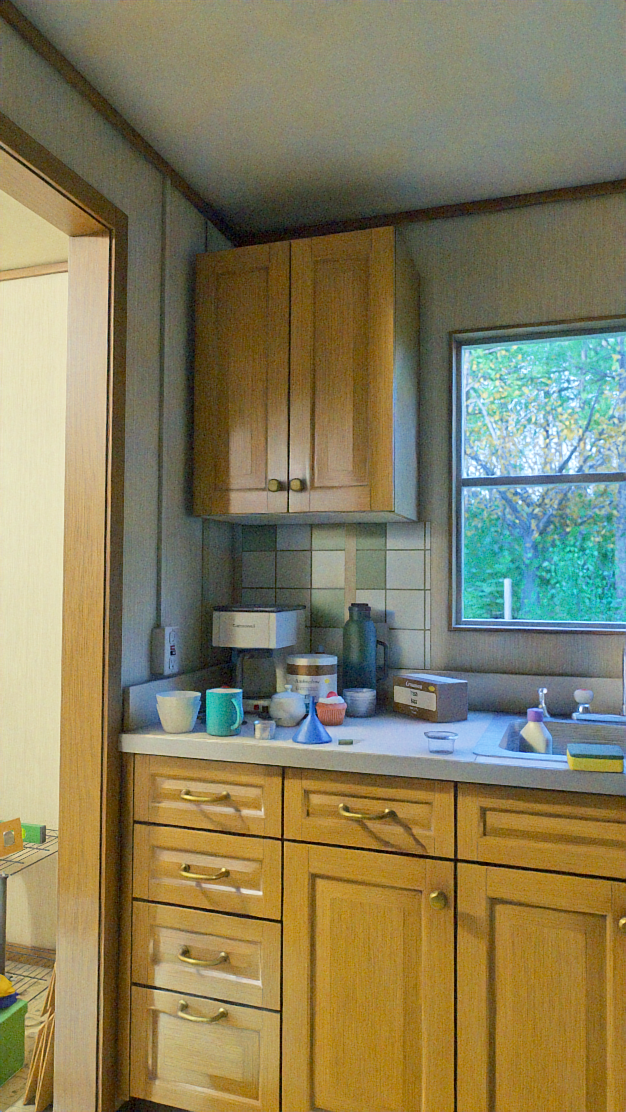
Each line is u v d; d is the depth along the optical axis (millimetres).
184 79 1638
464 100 1703
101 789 1708
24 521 2615
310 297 1961
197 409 2052
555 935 1458
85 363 1754
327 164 1967
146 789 1743
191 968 1701
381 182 2054
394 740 1687
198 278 2065
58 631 2557
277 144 1879
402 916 1551
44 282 2622
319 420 1949
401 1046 1543
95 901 1698
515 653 2090
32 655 2586
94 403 1742
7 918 2583
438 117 1765
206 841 1692
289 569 2301
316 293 1965
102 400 1736
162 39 1517
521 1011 1473
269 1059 1629
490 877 1499
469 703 2095
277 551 2317
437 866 1531
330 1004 1592
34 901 2551
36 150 1493
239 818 1669
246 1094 1650
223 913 1682
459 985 1510
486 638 2116
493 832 1506
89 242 1761
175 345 2032
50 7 1435
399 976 1549
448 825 1527
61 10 1442
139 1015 1729
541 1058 1459
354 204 2175
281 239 2333
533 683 2044
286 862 1632
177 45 1534
